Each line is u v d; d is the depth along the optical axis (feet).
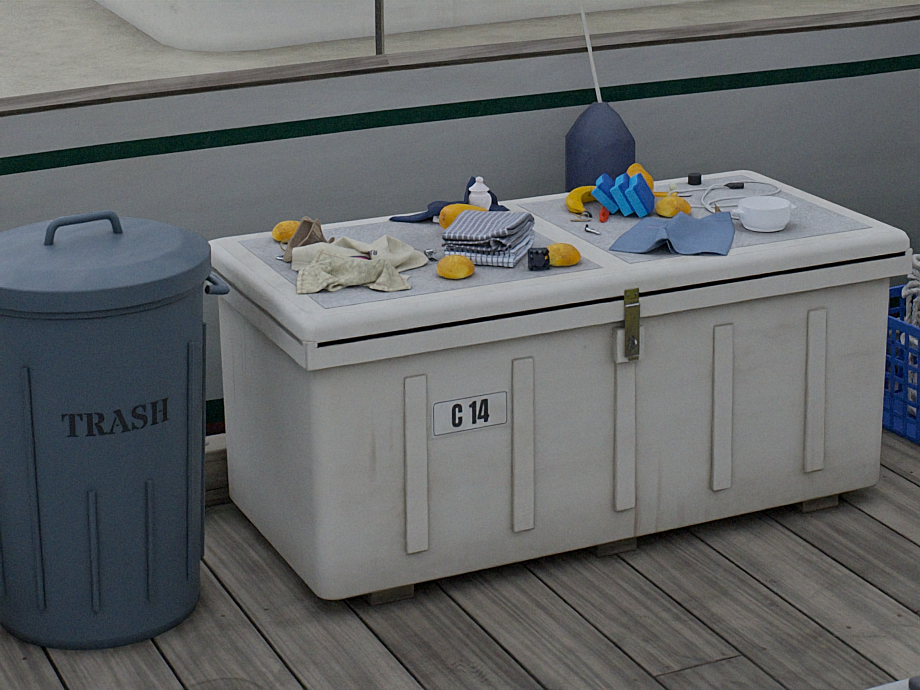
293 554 13.028
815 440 13.945
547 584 13.107
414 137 18.398
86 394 11.959
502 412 12.892
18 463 12.124
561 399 13.079
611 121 18.233
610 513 13.376
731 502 13.774
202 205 17.915
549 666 12.012
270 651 12.239
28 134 16.978
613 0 20.641
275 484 13.230
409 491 12.684
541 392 13.008
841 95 20.108
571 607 12.812
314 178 18.212
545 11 20.305
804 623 12.510
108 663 12.112
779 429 13.846
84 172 17.328
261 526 13.594
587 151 18.154
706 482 13.661
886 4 20.851
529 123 18.803
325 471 12.474
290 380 12.751
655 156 19.567
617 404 13.235
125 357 11.994
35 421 12.013
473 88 18.388
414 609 12.770
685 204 14.374
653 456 13.447
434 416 12.692
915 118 20.693
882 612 12.642
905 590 12.936
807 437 13.914
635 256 13.432
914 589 12.948
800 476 13.985
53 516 12.112
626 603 12.811
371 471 12.586
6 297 11.857
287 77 17.649
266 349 13.133
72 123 17.079
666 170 19.723
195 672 11.992
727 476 13.678
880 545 13.604
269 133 17.817
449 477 12.824
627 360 13.147
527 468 13.017
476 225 13.427
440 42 19.165
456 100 18.378
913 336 15.287
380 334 12.381
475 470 12.895
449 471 12.817
